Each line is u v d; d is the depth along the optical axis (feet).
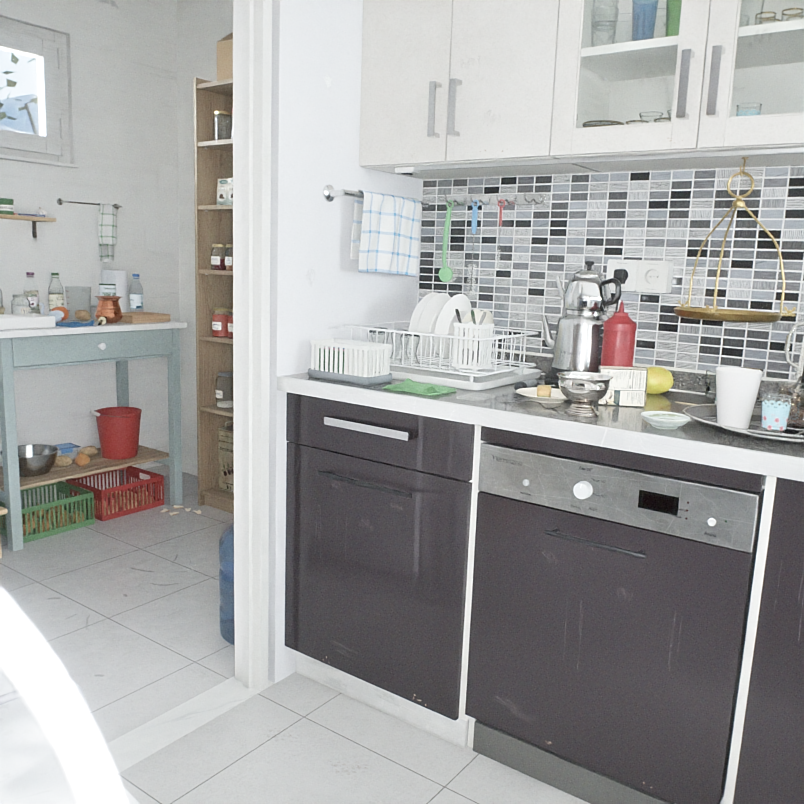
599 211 7.017
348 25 6.861
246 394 6.659
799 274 6.116
